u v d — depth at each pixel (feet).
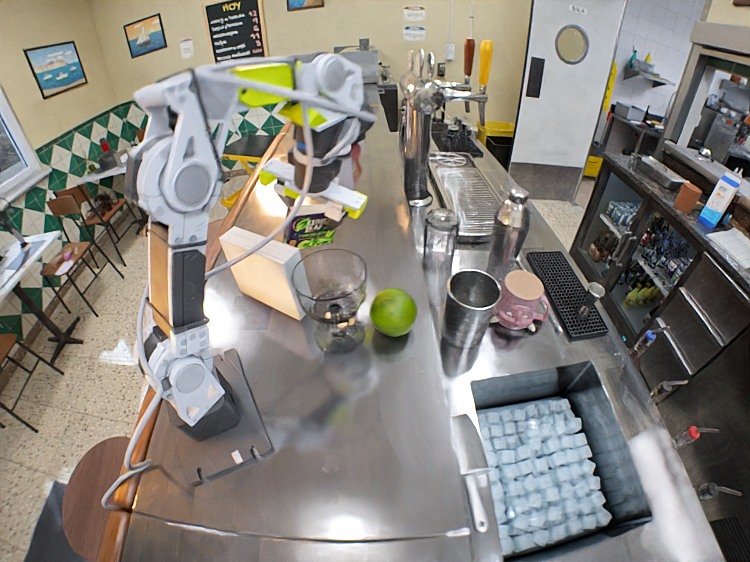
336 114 1.159
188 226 0.807
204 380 1.004
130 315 6.079
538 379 2.038
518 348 2.067
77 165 6.852
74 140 6.578
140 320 0.908
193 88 0.625
